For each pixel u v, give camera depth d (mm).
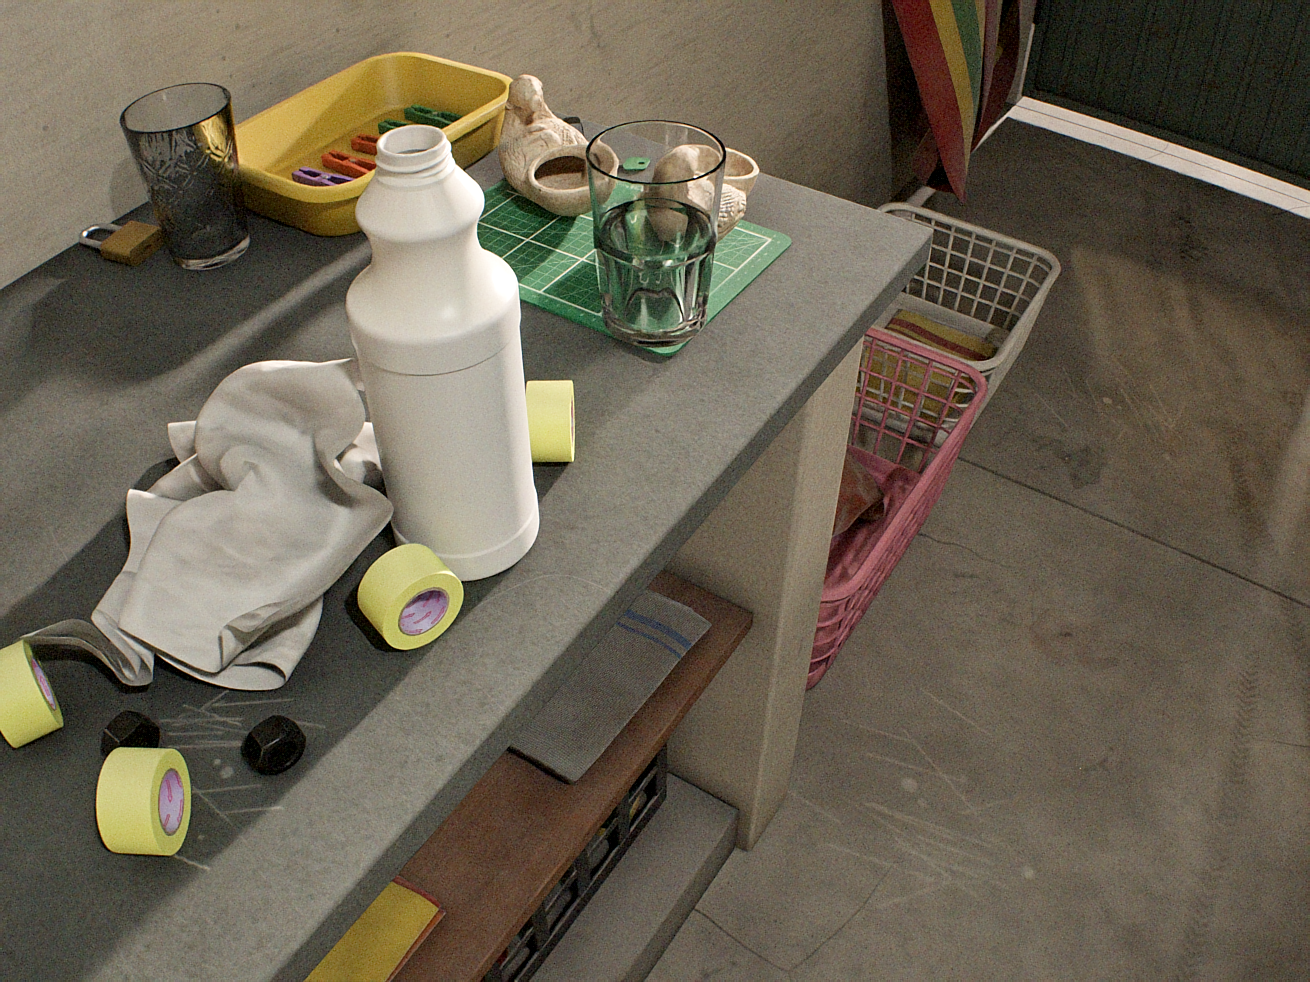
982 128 2572
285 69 945
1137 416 2025
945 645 1634
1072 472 1910
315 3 941
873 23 2069
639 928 1212
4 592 567
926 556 1762
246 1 875
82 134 794
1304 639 1642
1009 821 1422
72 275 791
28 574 576
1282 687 1575
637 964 1200
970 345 2137
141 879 452
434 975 811
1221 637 1646
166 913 442
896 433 1983
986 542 1786
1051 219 2538
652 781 1309
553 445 621
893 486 1870
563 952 1189
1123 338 2203
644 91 1477
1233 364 2154
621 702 972
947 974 1271
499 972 1067
